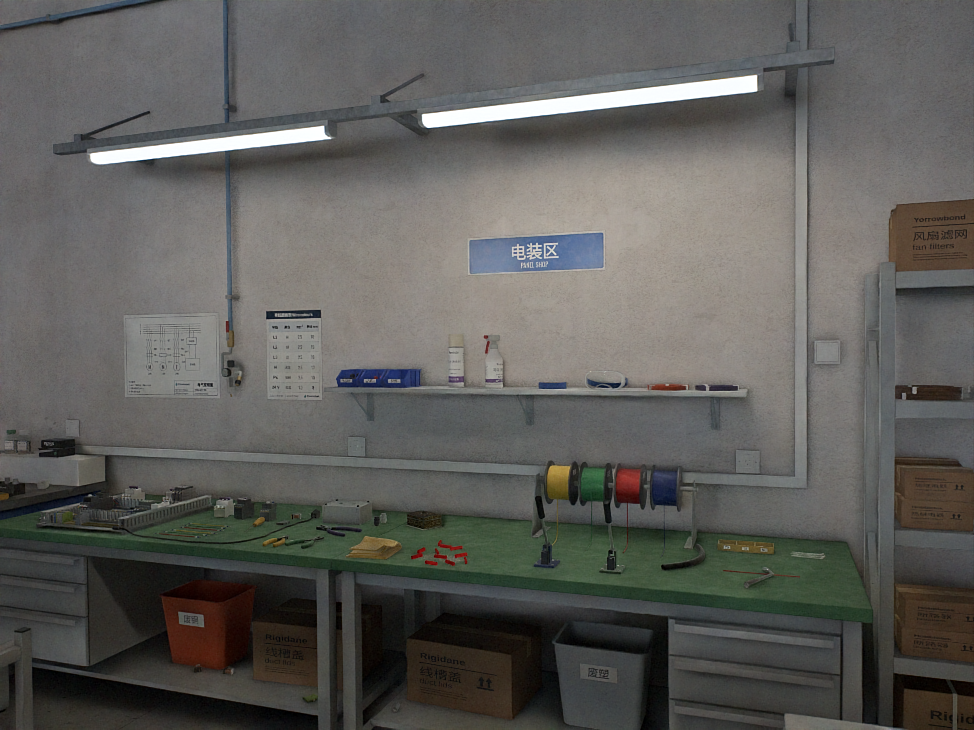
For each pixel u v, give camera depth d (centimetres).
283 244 372.0
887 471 245.2
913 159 282.6
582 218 323.6
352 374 347.3
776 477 299.3
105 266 408.4
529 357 332.8
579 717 279.3
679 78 262.1
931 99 280.2
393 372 344.1
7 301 432.1
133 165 400.6
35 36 420.3
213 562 294.3
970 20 275.6
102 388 411.2
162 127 393.8
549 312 329.4
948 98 278.5
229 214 375.2
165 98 392.7
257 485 380.4
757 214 300.8
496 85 334.5
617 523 322.1
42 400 425.4
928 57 280.2
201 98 385.5
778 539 295.7
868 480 284.4
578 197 323.9
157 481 400.7
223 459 384.5
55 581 320.3
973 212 242.0
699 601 231.8
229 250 375.5
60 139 416.3
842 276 291.5
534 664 305.5
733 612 232.0
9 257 430.8
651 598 236.5
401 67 349.1
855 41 287.9
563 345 327.7
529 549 283.7
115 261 406.1
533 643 304.7
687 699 236.4
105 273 408.5
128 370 404.8
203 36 384.1
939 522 244.5
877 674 263.0
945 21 278.2
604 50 318.8
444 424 346.7
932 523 245.5
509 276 334.8
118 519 312.9
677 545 287.8
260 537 303.5
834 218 291.9
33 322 426.1
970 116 276.4
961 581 281.1
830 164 291.8
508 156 333.6
